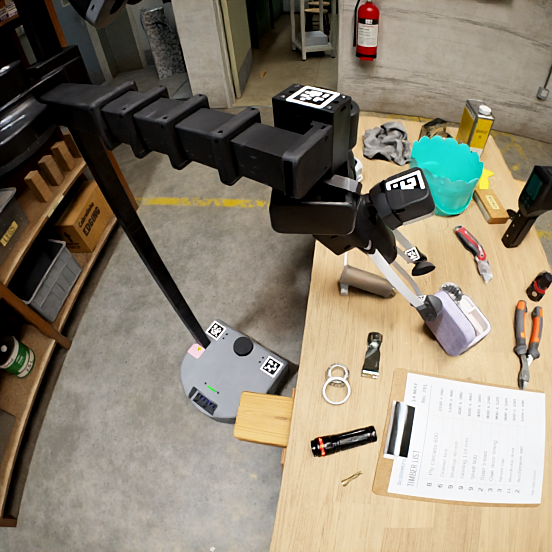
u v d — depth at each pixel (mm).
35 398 1243
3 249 1101
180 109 237
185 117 242
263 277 1559
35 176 1146
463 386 521
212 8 1868
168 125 232
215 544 913
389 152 889
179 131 239
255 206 1841
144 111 258
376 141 917
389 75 2128
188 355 1184
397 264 403
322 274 688
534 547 331
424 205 309
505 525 369
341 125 227
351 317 626
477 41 1723
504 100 2022
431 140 767
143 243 719
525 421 464
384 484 445
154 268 787
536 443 436
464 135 844
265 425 546
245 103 2617
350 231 279
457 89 2076
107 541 896
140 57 3501
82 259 1558
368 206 340
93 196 1547
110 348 1388
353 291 659
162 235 1769
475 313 583
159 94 268
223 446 1130
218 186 1971
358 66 2121
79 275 1497
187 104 241
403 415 496
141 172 2150
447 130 996
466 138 830
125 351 1377
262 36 3944
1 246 1019
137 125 264
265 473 1065
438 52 1882
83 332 1443
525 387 497
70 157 1344
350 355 582
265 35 3968
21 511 921
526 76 1798
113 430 1168
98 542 889
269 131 222
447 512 404
